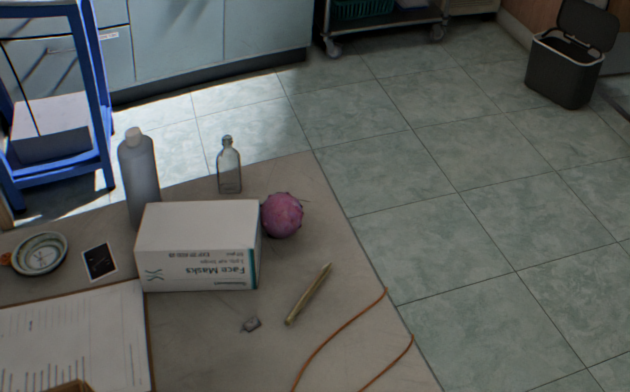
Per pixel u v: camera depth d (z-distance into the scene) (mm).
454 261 2133
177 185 1035
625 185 2608
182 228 863
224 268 885
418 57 2945
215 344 853
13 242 857
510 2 3209
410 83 2779
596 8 2750
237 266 890
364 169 2335
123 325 820
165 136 2225
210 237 866
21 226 1763
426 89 2770
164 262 842
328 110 2531
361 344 919
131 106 2304
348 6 2713
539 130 2733
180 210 884
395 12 2907
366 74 2763
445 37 3129
